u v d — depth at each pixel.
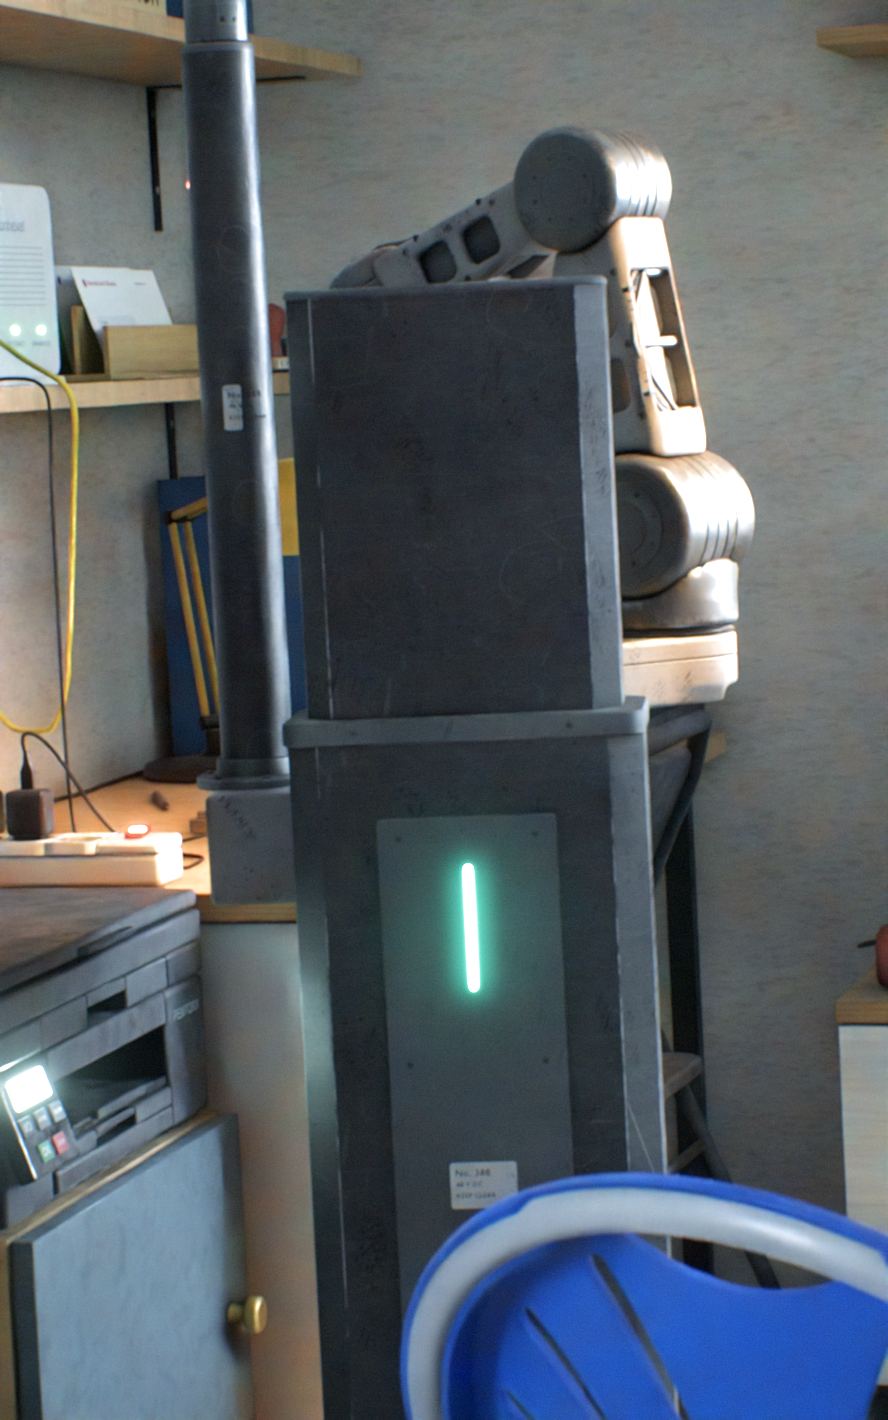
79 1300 2.699
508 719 2.467
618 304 2.782
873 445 4.073
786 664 4.128
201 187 2.587
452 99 4.166
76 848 3.114
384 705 2.490
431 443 2.469
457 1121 2.499
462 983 2.488
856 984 3.825
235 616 2.613
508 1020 2.488
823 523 4.098
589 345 2.462
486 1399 1.586
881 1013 3.717
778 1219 1.357
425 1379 1.559
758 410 4.105
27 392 3.200
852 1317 1.385
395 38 4.177
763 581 4.125
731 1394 1.436
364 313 2.464
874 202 4.043
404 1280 2.513
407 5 4.169
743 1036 4.190
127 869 3.103
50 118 3.859
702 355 4.116
